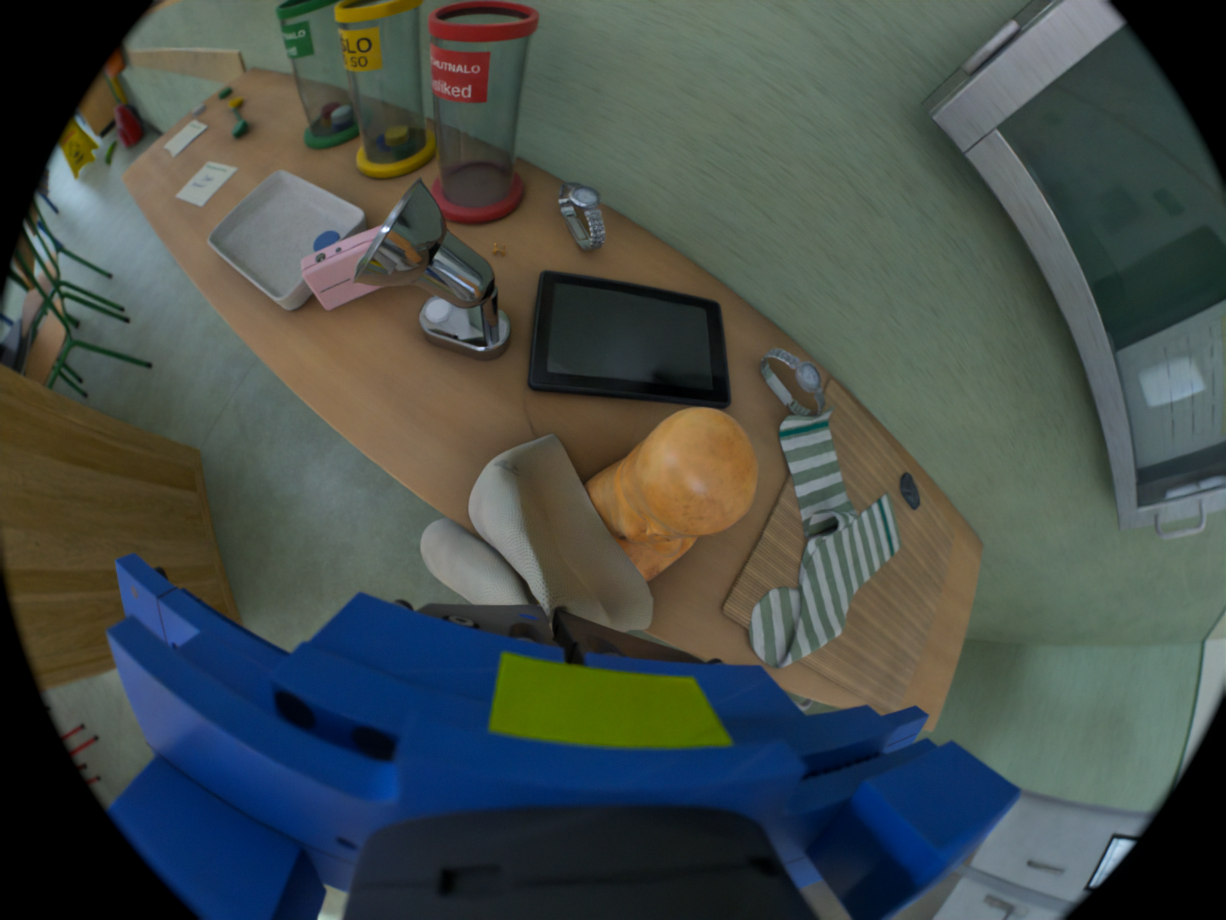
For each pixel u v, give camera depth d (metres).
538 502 0.223
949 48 0.095
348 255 0.219
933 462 0.434
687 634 0.294
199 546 0.588
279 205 0.248
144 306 0.623
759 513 0.343
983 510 0.436
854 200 0.240
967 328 0.262
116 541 0.278
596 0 0.170
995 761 0.543
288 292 0.242
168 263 0.688
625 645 0.086
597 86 0.250
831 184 0.240
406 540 0.905
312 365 0.244
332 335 0.255
